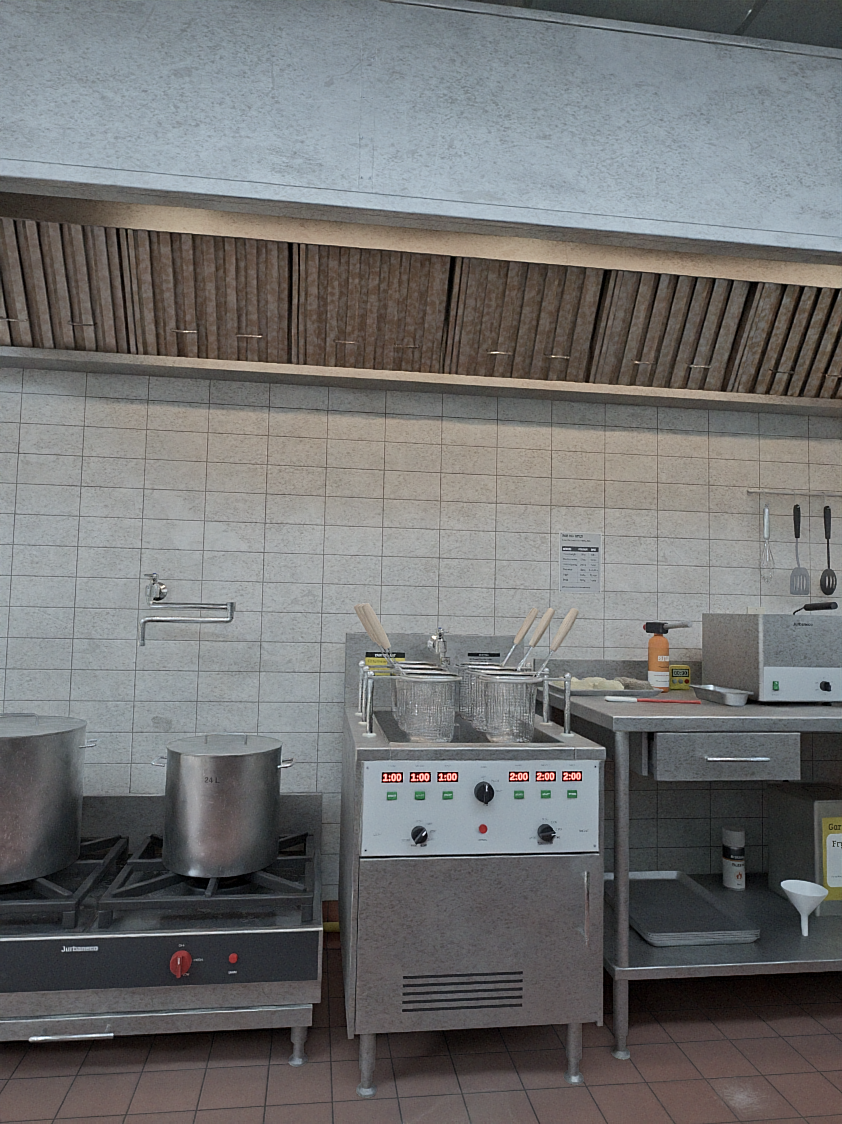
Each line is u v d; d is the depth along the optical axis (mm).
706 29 2053
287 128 1582
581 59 1680
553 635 2601
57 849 1909
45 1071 1759
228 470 2491
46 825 1882
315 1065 1805
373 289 2356
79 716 2382
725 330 2531
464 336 2456
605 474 2663
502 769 1731
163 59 1557
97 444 2442
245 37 1583
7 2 1523
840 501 2776
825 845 2232
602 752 1765
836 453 2786
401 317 2417
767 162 1725
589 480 2654
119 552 2429
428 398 2596
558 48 1675
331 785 2470
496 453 2616
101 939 1717
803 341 2777
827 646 2187
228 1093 1694
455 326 2433
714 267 2402
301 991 1786
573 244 2344
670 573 2671
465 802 1715
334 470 2538
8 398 2415
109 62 1542
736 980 2274
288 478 2516
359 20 1618
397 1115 1634
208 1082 1732
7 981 1685
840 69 1766
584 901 1698
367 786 1689
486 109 1643
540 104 1661
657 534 2674
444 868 1700
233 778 1917
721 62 1726
